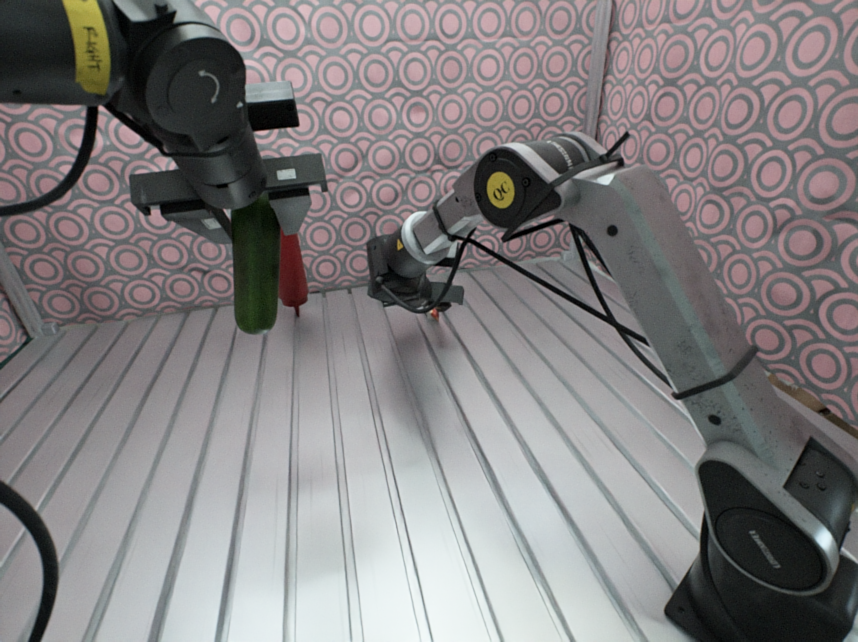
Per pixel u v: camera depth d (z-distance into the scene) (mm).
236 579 395
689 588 358
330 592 381
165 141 273
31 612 379
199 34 212
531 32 806
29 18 167
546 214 306
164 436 565
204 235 415
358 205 877
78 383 675
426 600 372
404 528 445
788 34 523
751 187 600
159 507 467
